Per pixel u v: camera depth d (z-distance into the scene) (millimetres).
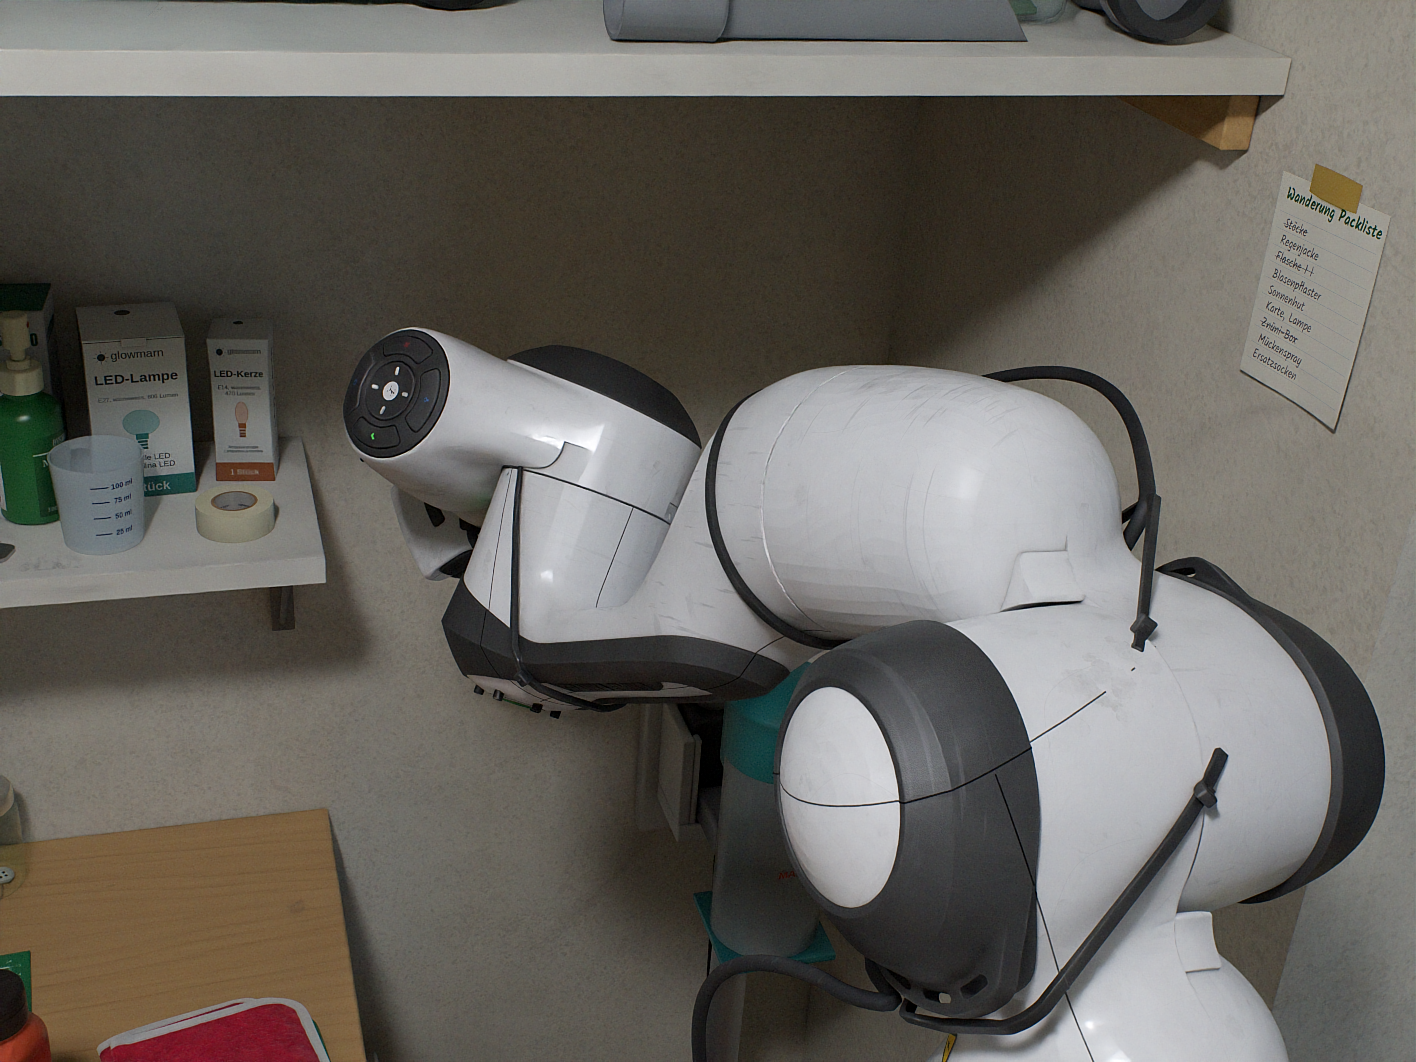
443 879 1555
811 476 632
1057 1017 535
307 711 1435
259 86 749
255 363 1204
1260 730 553
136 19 784
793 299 1387
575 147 1278
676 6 798
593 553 863
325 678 1425
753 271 1365
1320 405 883
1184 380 1008
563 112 1264
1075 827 514
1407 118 810
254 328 1213
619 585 872
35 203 1189
